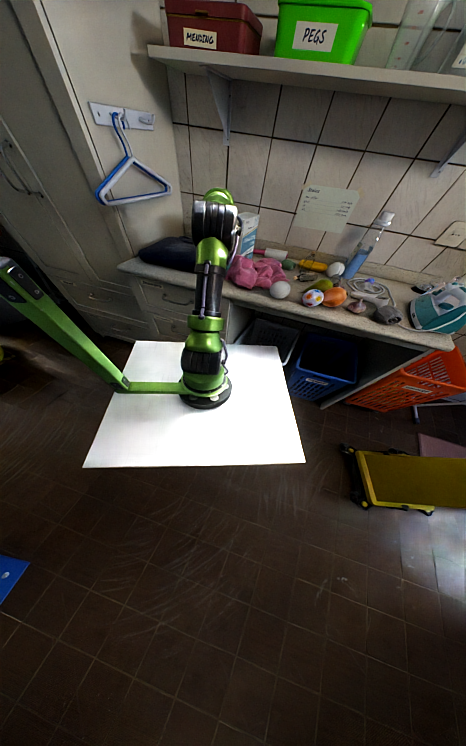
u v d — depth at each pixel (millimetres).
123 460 487
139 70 546
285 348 1463
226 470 1079
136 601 755
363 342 1242
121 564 814
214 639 716
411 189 666
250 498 1006
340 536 942
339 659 714
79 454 1060
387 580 859
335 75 444
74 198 670
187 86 622
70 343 325
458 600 841
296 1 401
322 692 668
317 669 696
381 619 785
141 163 620
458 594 853
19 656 656
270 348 800
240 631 733
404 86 439
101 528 879
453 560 925
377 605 809
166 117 670
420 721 650
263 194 796
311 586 826
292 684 672
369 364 1034
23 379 1316
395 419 1394
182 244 839
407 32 460
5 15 389
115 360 1492
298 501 1018
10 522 863
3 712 594
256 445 542
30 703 607
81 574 786
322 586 829
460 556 937
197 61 482
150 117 619
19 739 571
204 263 330
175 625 728
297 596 804
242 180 778
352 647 734
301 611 779
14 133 558
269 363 746
